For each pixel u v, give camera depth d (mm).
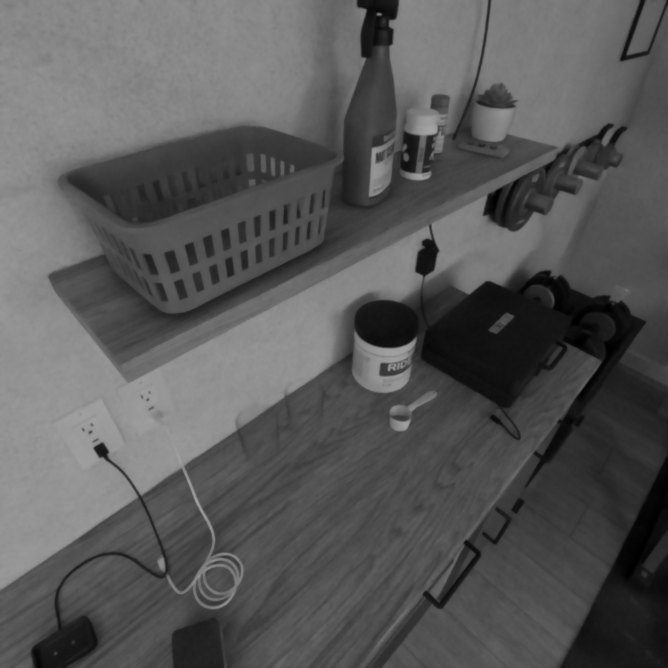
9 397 519
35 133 414
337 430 886
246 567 681
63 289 462
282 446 855
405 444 863
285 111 605
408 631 1276
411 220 600
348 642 605
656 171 1849
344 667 582
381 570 680
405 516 749
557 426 1170
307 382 989
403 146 690
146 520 735
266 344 821
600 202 2070
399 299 1113
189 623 619
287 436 873
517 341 963
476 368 930
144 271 388
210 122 536
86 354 566
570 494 1747
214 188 552
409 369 957
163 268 382
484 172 743
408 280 1098
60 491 640
